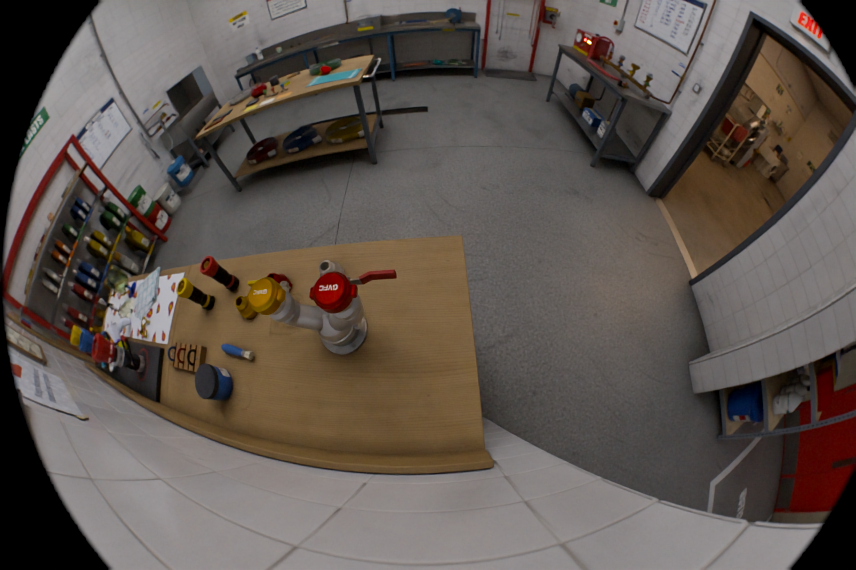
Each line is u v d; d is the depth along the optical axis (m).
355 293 0.363
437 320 0.574
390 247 0.656
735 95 0.743
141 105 0.982
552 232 1.741
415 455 0.431
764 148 2.595
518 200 1.865
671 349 1.351
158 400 0.402
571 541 0.116
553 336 1.418
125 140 0.942
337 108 2.578
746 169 2.960
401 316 0.577
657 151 1.728
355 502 0.228
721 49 0.566
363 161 2.061
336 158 2.096
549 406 1.243
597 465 1.067
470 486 0.291
